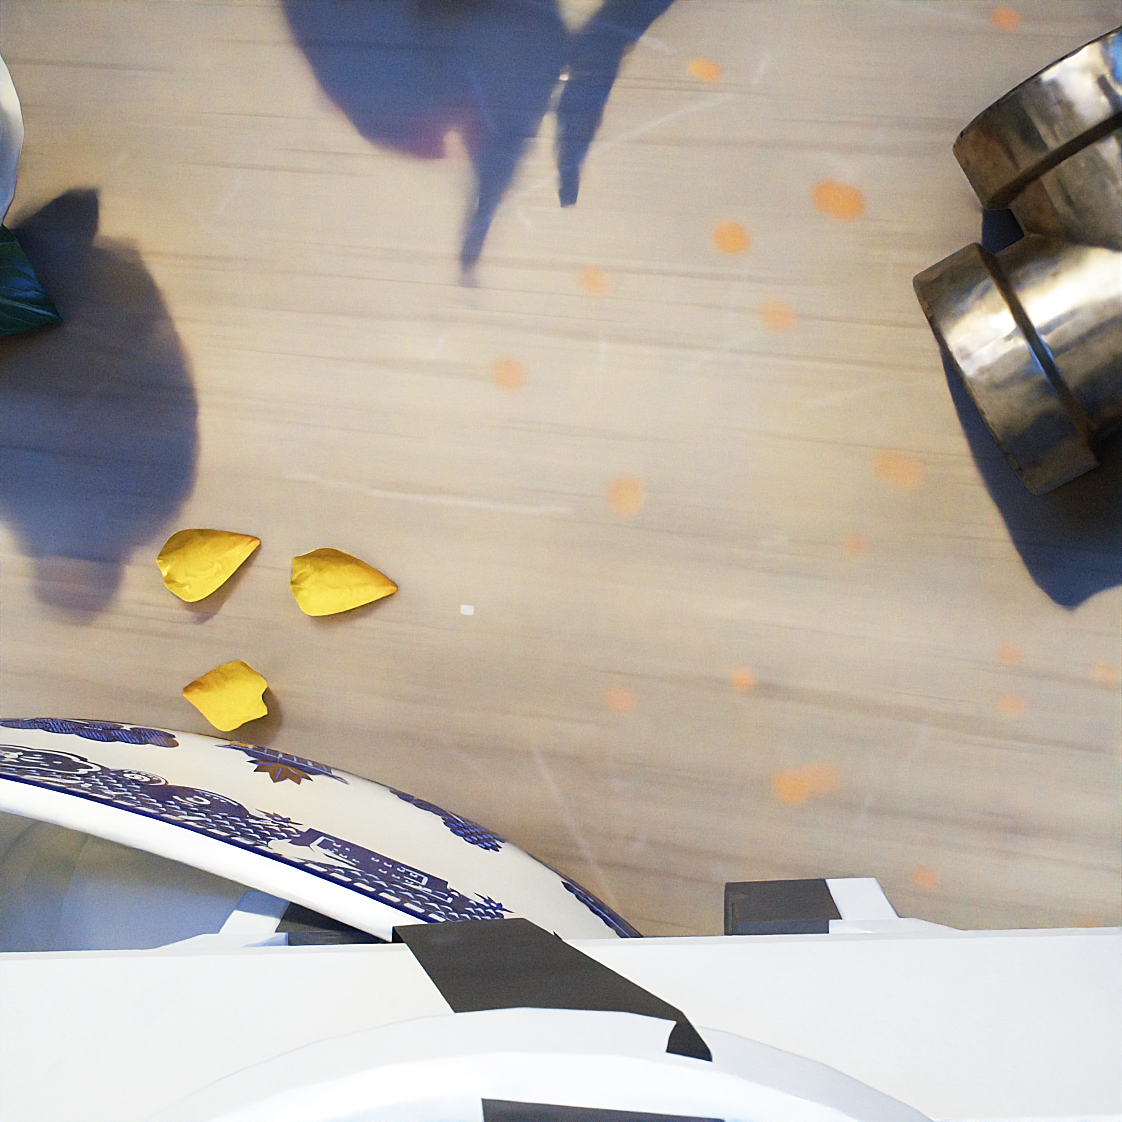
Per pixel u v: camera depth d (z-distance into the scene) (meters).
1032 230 0.205
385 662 0.248
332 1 0.243
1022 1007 0.124
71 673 0.260
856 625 0.231
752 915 0.178
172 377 0.253
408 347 0.244
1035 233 0.205
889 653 0.230
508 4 0.237
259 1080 0.083
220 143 0.249
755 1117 0.079
